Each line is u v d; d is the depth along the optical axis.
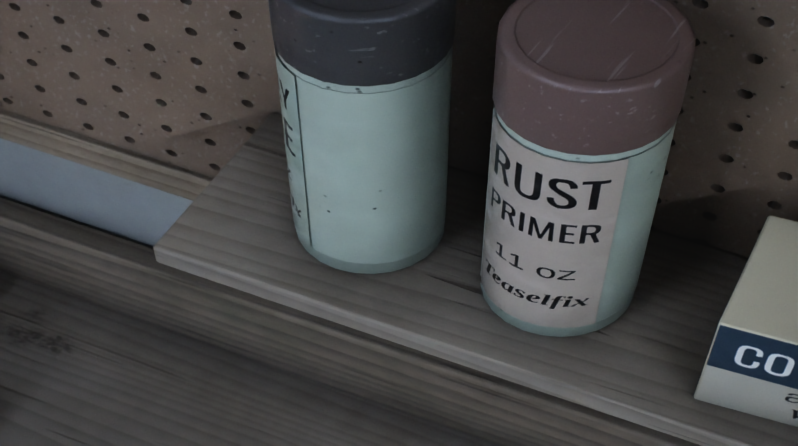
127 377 1.133
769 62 0.669
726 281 0.779
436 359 1.039
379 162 0.700
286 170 0.824
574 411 1.015
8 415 1.114
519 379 0.755
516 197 0.672
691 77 0.697
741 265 0.785
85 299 1.170
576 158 0.633
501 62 0.615
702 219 0.779
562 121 0.614
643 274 0.782
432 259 0.788
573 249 0.689
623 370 0.747
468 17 0.723
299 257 0.789
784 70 0.670
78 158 0.972
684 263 0.786
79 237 1.102
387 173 0.708
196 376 1.134
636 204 0.672
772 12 0.645
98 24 0.849
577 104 0.602
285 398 1.122
